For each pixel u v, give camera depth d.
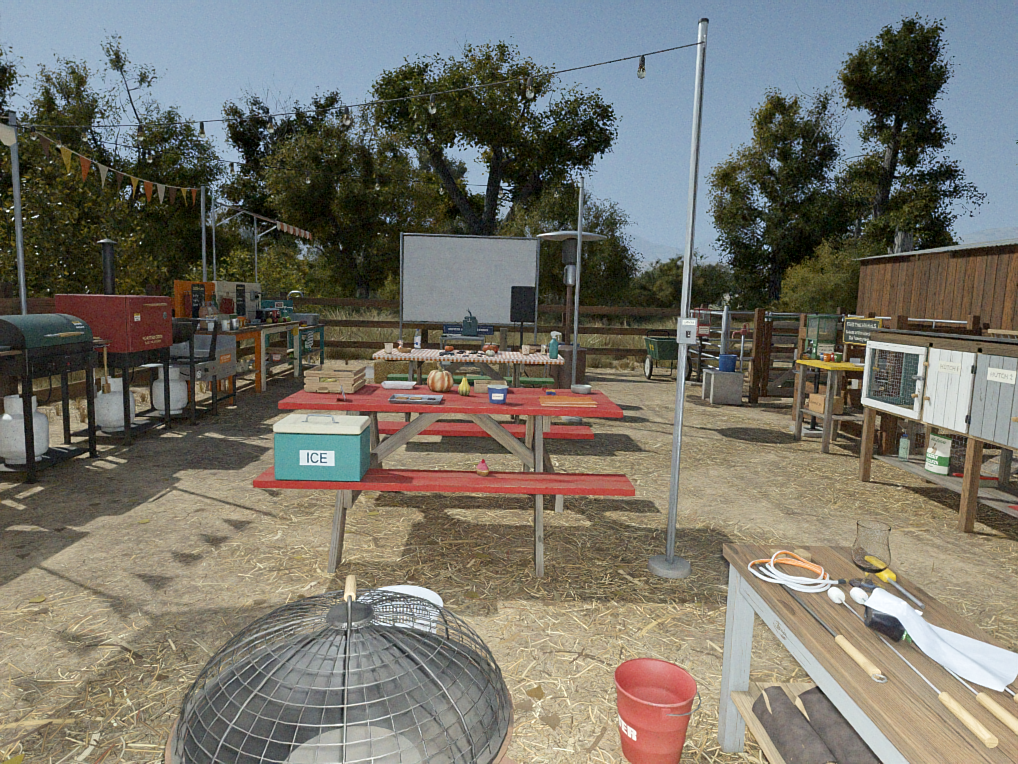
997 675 1.277
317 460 3.033
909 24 35.646
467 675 1.534
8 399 4.476
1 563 3.100
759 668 2.405
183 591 2.873
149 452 5.247
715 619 2.768
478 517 3.949
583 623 2.699
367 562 3.241
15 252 9.307
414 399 3.529
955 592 3.105
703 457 5.658
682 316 3.109
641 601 2.912
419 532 3.671
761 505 4.357
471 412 3.397
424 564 3.239
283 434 3.018
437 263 11.646
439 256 11.632
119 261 11.773
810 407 6.397
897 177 36.202
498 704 1.380
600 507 4.211
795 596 1.584
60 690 2.148
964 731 1.116
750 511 4.224
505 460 5.343
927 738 1.094
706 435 6.600
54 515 3.761
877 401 4.807
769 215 31.553
